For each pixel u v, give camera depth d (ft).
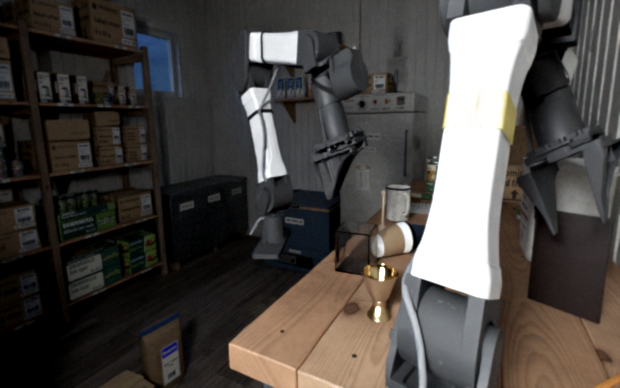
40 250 7.020
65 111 8.707
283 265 10.133
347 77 1.972
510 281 2.142
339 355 1.502
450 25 0.977
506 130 0.880
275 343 1.593
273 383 1.497
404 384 0.914
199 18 12.545
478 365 0.805
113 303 8.371
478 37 0.902
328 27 10.372
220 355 6.404
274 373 1.485
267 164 2.673
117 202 8.601
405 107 7.531
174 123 11.797
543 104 1.506
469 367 0.794
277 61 2.452
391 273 1.808
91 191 8.543
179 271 10.110
